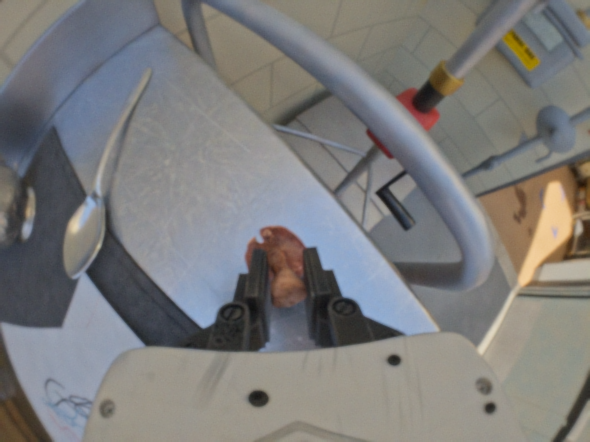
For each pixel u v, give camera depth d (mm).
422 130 108
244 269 148
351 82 110
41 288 117
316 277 95
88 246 125
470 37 132
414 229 1110
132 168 148
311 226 157
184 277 143
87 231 129
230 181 155
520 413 464
